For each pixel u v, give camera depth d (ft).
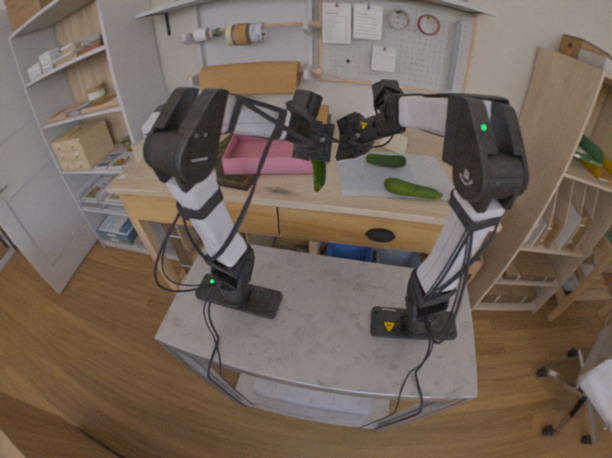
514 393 3.310
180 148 0.933
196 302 1.936
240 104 1.127
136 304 5.082
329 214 2.773
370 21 2.784
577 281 4.077
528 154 3.071
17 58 2.538
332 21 2.886
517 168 0.814
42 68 2.855
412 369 1.460
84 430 2.945
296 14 3.012
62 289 5.150
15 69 2.825
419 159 3.296
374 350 1.640
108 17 2.320
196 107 0.959
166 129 1.044
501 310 4.629
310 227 2.951
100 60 3.686
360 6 2.660
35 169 4.078
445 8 2.463
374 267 2.139
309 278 2.086
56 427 2.122
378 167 3.137
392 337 1.683
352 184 2.888
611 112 2.172
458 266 1.207
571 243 3.129
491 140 0.800
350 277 2.079
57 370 3.686
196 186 1.113
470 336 1.624
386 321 1.756
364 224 2.778
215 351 1.658
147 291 5.336
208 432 3.357
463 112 0.839
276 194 2.793
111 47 2.610
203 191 1.173
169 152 0.959
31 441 1.267
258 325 1.806
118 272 5.694
